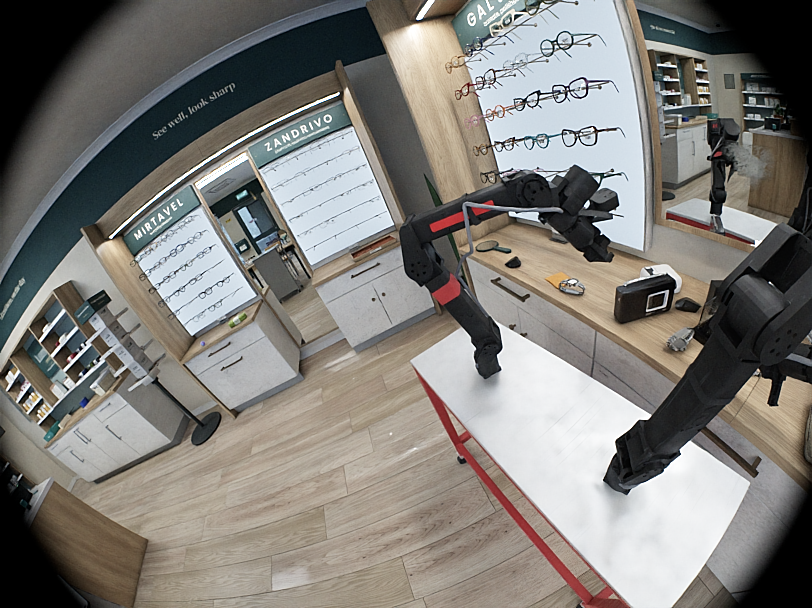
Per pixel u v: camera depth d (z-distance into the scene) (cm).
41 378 151.2
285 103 140.7
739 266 15.9
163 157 144.0
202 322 205.2
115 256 140.8
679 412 23.0
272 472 154.8
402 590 81.6
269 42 131.5
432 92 102.7
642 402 61.0
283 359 209.6
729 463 33.9
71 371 159.8
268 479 150.7
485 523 95.1
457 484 114.2
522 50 69.1
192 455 193.8
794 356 13.1
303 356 257.9
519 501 97.2
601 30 41.7
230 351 192.1
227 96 141.7
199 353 181.2
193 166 139.0
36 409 155.7
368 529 108.7
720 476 26.2
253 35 121.8
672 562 21.6
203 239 178.0
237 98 145.1
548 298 84.1
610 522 31.7
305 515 123.2
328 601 82.7
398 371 194.8
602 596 46.0
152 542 121.2
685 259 61.5
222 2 77.4
